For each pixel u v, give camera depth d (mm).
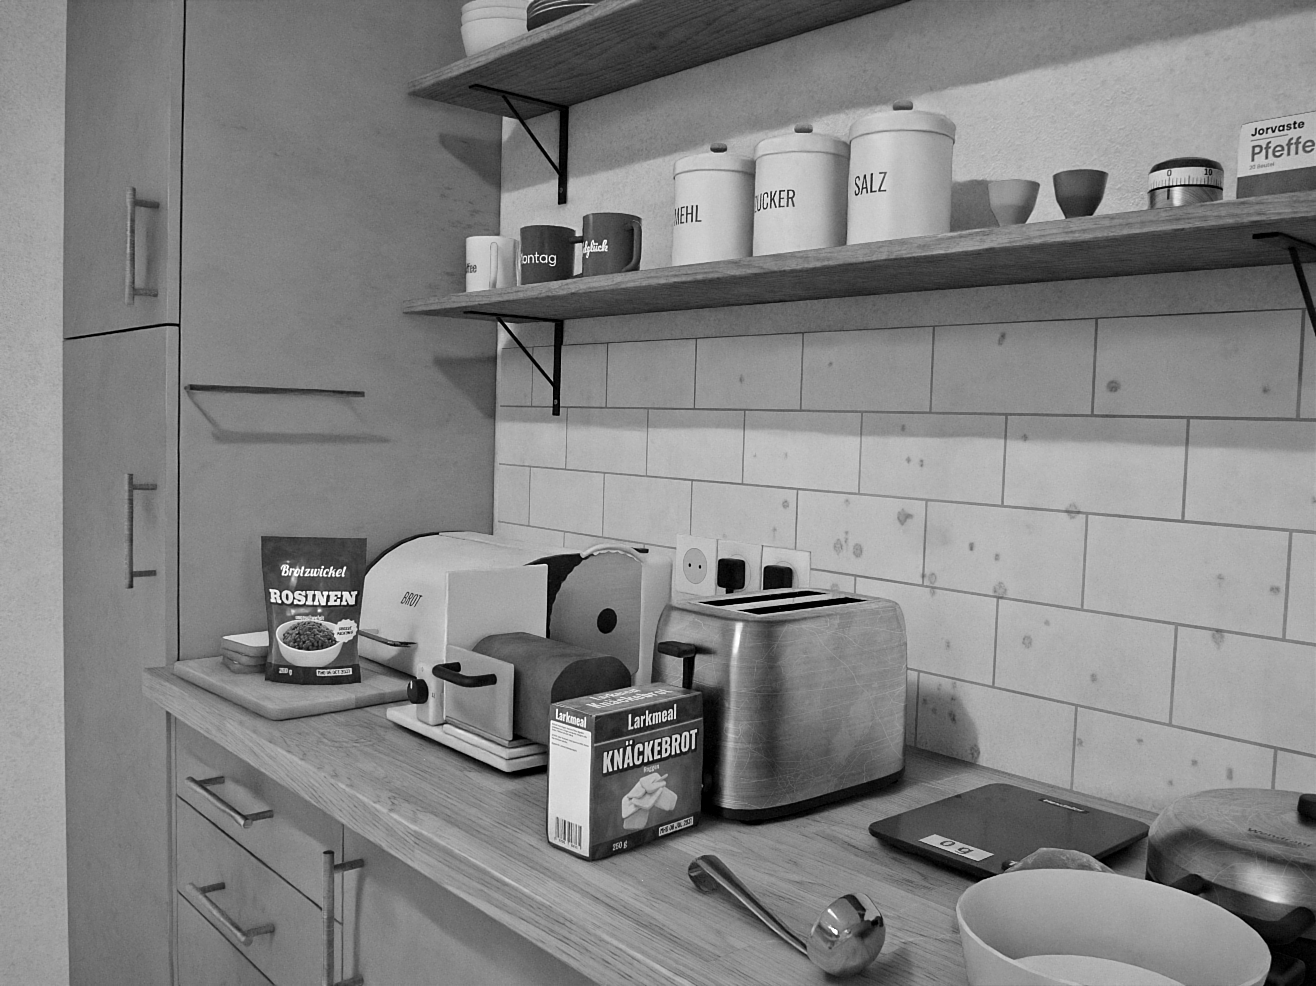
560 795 982
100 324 1886
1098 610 1166
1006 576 1247
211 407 1681
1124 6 1137
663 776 1016
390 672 1649
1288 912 713
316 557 1487
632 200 1721
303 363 1770
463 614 1274
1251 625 1052
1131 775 1142
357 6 1787
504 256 1758
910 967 785
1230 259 1009
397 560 1784
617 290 1412
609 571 1408
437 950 1083
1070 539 1189
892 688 1170
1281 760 1033
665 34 1473
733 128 1557
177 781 1636
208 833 1544
